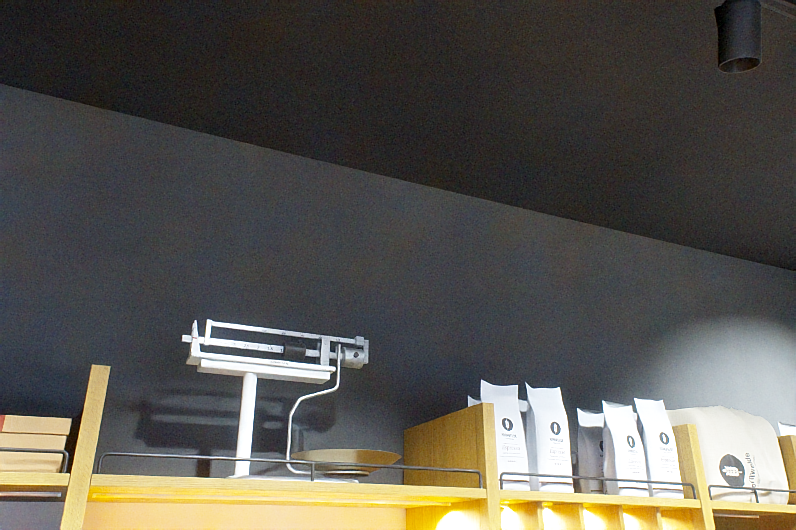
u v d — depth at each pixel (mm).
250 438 1588
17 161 1914
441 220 2479
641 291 2789
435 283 2368
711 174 2439
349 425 2047
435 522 1833
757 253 3083
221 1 1673
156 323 1913
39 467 1289
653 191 2552
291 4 1681
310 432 1989
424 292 2335
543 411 1822
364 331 2182
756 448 2086
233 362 1617
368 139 2225
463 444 1762
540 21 1735
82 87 1984
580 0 1671
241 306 2037
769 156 2332
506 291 2490
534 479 1767
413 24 1743
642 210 2693
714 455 2012
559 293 2596
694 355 2785
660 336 2742
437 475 1864
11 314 1769
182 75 1931
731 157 2336
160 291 1950
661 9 1701
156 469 1781
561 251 2679
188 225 2058
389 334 2217
